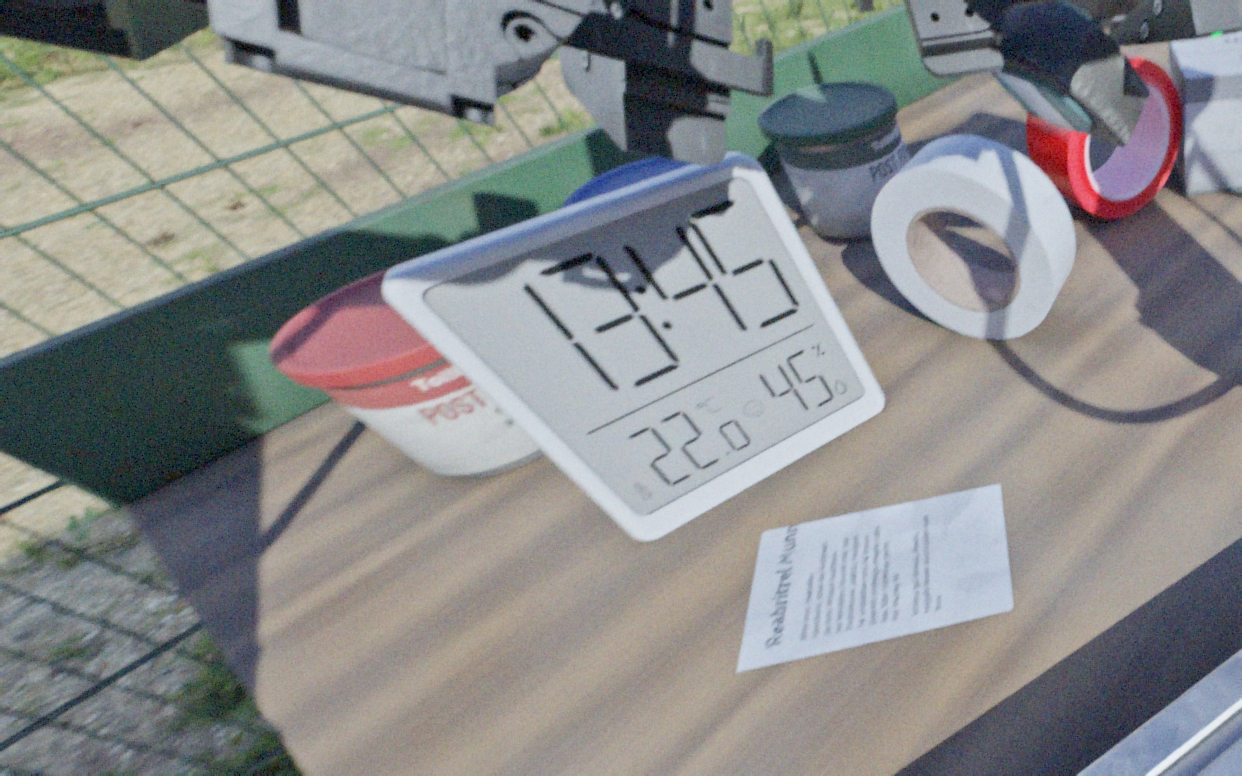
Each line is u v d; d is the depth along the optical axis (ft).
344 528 1.144
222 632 1.020
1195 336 1.399
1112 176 1.750
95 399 1.127
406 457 1.250
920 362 1.376
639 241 0.936
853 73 2.039
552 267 0.885
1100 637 0.962
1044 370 1.346
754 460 1.160
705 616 1.008
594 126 1.576
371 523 1.149
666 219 0.946
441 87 0.351
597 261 0.914
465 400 1.113
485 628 1.008
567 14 0.375
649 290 0.967
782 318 1.104
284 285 1.253
